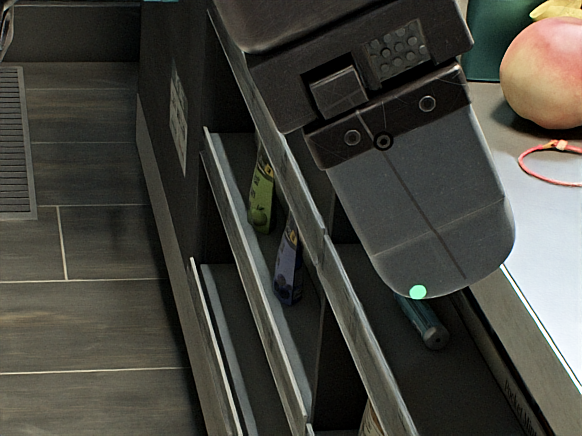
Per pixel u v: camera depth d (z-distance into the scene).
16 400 2.418
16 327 2.613
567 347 0.824
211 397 2.141
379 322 1.332
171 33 2.486
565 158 1.045
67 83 3.588
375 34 0.374
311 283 1.829
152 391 2.464
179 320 2.666
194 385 2.487
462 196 0.395
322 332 1.503
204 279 2.264
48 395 2.436
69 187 3.102
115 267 2.819
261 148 1.937
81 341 2.585
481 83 1.160
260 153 1.939
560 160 1.042
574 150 1.050
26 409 2.398
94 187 3.109
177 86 2.426
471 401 1.231
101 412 2.403
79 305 2.690
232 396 2.027
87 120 3.405
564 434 0.812
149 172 2.837
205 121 2.195
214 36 2.135
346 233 1.454
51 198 3.054
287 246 1.759
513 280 0.889
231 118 2.199
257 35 0.372
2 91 3.514
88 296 2.720
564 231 0.947
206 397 2.189
